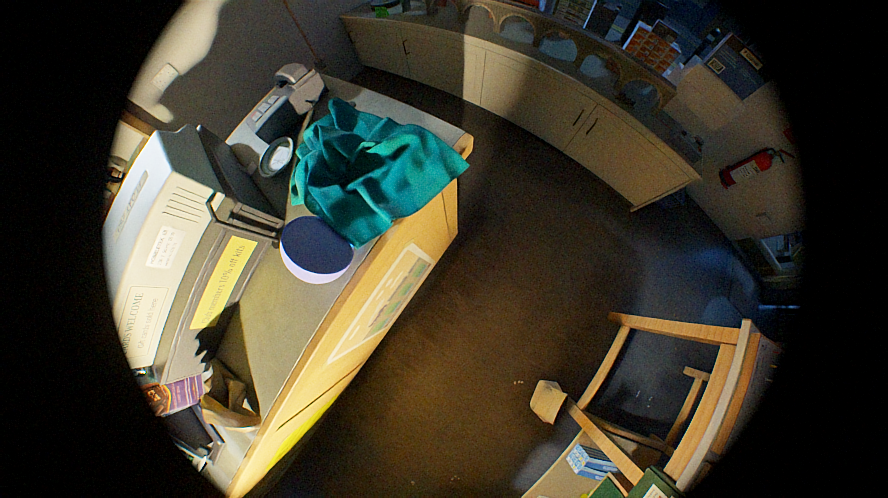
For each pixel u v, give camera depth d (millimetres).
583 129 1019
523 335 1067
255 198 255
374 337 736
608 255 1174
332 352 389
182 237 152
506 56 908
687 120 688
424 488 772
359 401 956
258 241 255
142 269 106
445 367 1026
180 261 157
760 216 765
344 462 812
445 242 905
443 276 1164
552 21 678
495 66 1004
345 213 271
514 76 998
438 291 1143
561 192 1291
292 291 263
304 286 265
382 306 571
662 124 731
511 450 856
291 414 349
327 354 368
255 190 282
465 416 938
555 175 1325
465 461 841
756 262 1008
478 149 1379
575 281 1139
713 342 389
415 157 309
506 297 1128
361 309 418
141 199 103
